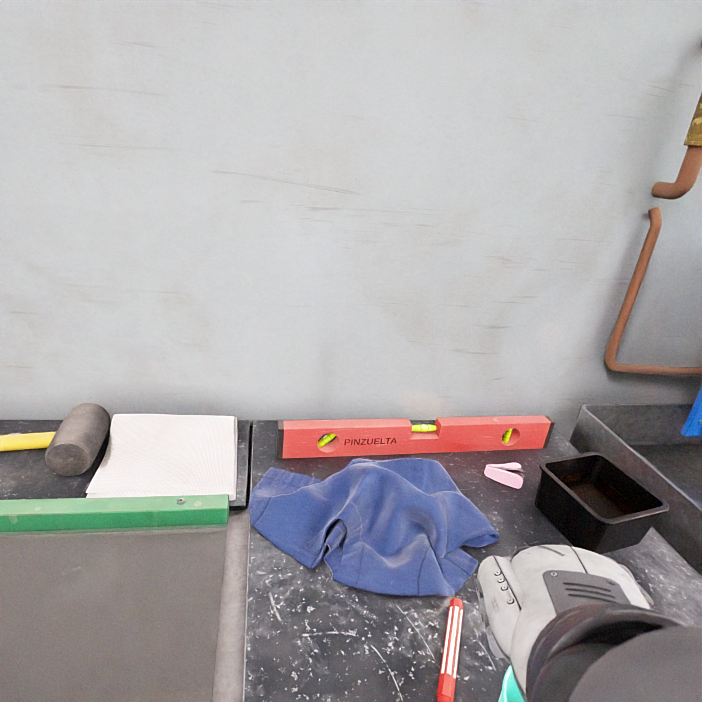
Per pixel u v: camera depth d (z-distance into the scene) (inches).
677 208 28.92
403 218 26.32
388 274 27.54
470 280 28.58
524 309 30.06
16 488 22.19
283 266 26.31
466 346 30.47
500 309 29.76
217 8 20.95
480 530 21.64
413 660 16.69
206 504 21.47
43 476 23.13
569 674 5.04
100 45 20.79
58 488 22.51
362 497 21.73
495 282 28.92
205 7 20.86
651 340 32.82
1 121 21.32
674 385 34.95
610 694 3.61
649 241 28.45
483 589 9.29
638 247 29.59
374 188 25.38
